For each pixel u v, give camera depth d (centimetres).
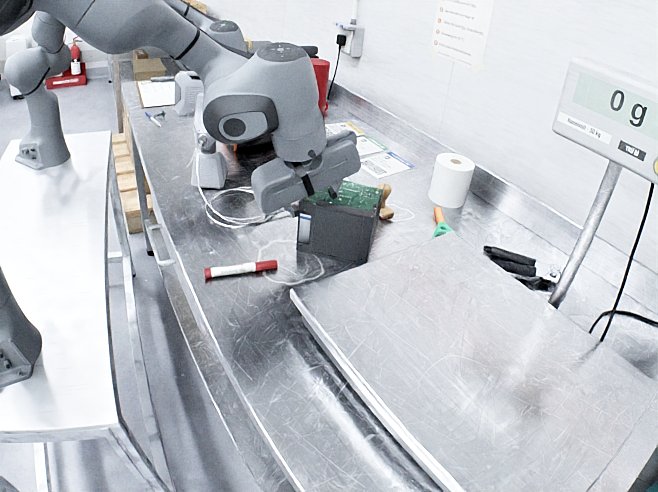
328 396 50.8
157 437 92.9
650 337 62.8
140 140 111.4
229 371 52.1
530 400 44.3
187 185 94.6
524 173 104.9
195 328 127.4
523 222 97.2
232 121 57.3
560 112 57.0
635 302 72.5
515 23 100.9
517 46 101.6
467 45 115.0
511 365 50.0
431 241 75.6
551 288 76.4
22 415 43.2
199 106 90.3
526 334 55.5
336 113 151.4
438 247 74.1
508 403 44.0
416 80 134.5
